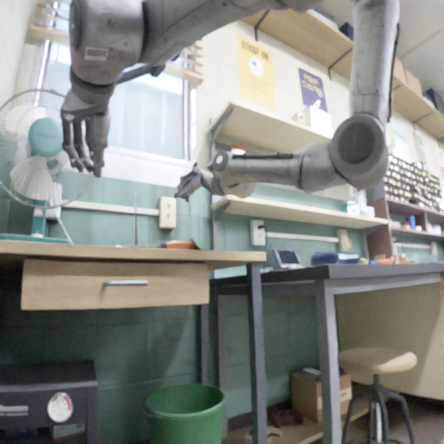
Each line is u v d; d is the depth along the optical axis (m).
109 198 1.116
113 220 1.109
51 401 0.565
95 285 0.621
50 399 0.561
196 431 0.756
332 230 1.759
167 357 1.118
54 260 0.588
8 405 0.520
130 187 1.167
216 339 1.194
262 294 0.923
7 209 0.925
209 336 1.224
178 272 0.724
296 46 1.888
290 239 1.564
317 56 1.973
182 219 1.259
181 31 0.265
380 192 1.899
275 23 1.708
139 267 0.678
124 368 1.031
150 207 1.194
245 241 1.409
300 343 1.470
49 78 1.162
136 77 0.373
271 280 0.849
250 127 1.368
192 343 1.180
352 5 2.037
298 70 1.884
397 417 1.432
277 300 1.443
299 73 1.883
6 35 0.799
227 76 1.547
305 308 1.532
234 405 1.223
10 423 0.514
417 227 2.154
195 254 0.733
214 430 0.795
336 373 0.653
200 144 1.378
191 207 1.292
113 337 1.032
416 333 1.139
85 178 1.083
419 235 2.189
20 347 0.873
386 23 0.464
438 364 1.032
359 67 0.489
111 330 1.033
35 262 0.568
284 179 0.580
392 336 1.243
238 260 0.798
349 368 0.935
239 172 0.650
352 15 2.127
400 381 1.180
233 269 1.346
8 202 0.930
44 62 1.153
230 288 1.120
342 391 1.252
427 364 1.076
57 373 0.691
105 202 1.105
